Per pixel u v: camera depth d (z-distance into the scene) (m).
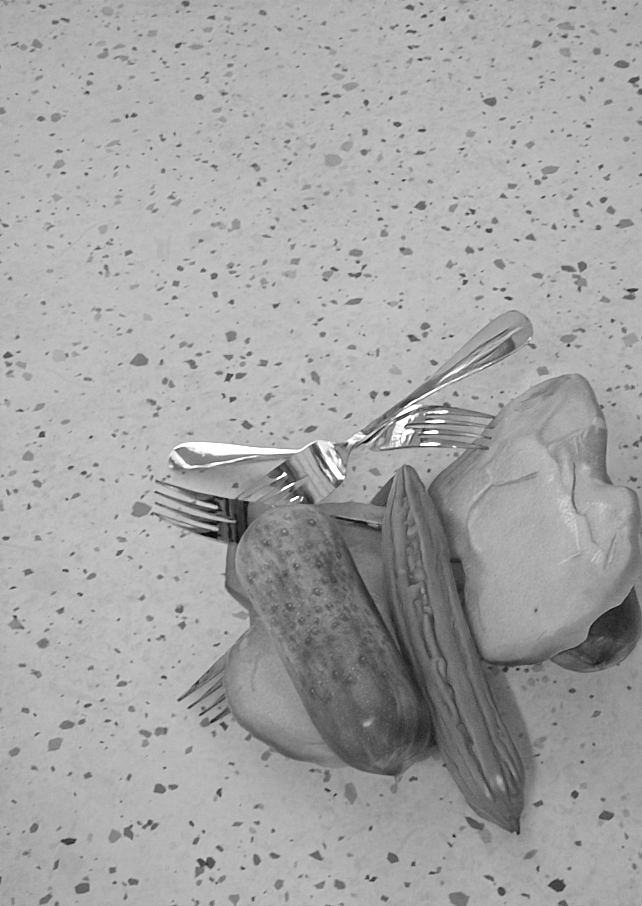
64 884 1.017
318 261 1.261
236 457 1.157
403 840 1.021
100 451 1.181
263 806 1.037
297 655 1.006
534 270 1.246
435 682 1.020
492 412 1.182
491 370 1.201
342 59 1.370
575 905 0.995
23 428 1.194
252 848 1.023
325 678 0.996
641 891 0.998
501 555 1.050
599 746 1.047
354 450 1.171
